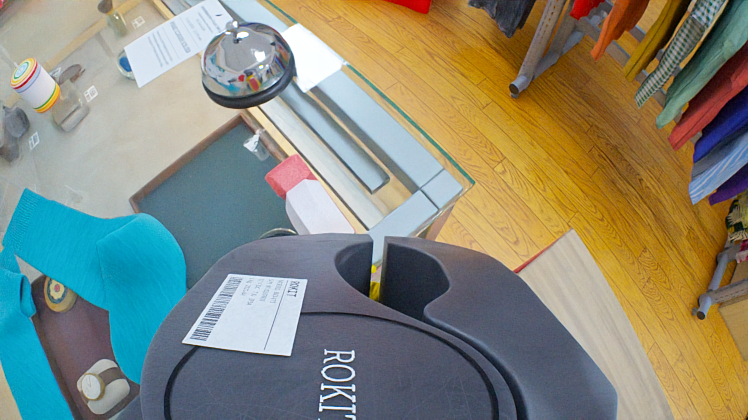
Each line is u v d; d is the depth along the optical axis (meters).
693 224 1.092
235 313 0.057
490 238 1.188
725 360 0.850
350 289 0.068
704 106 0.563
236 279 0.070
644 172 1.204
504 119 1.343
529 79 1.312
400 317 0.058
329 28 1.580
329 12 1.621
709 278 0.997
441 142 1.329
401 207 0.290
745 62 0.388
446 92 1.406
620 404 0.273
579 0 0.756
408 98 1.408
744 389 0.764
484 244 1.183
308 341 0.051
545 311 0.058
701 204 1.115
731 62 0.503
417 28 1.543
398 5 1.608
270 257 0.083
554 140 1.293
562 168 1.249
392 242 0.111
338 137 0.343
